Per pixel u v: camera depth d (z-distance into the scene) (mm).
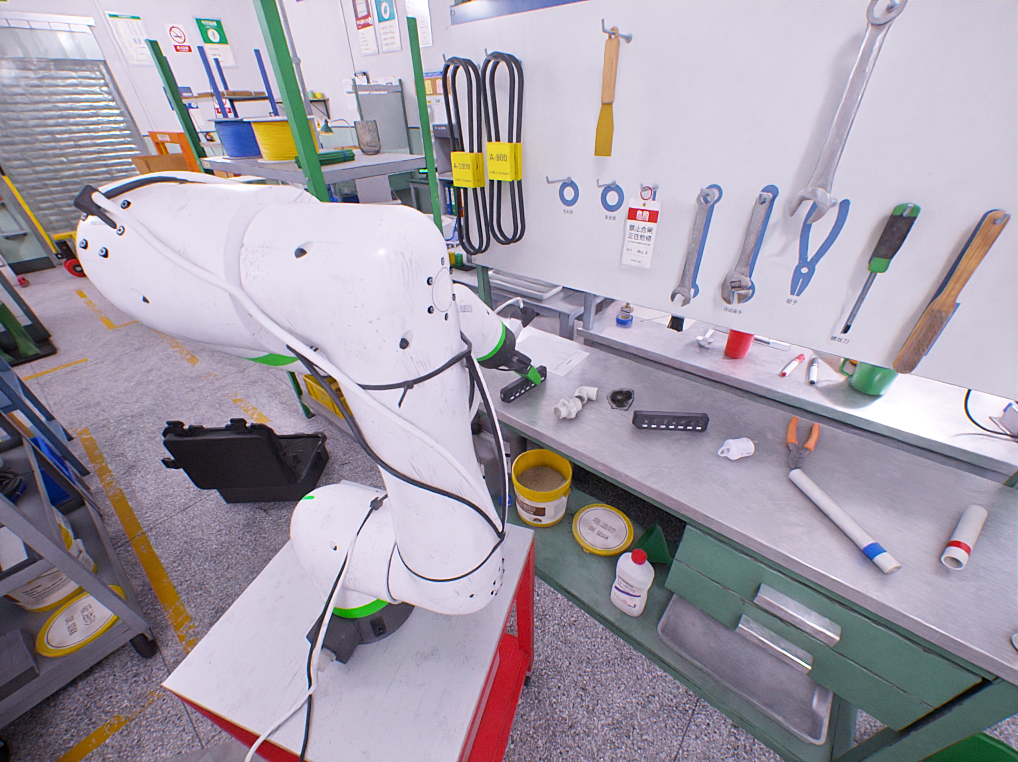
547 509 1340
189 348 2988
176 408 2386
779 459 817
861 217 690
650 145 843
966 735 622
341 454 2025
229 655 645
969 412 917
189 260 261
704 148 785
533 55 907
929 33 560
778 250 787
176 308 283
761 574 729
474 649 640
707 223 843
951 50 555
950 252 643
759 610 773
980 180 591
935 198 627
